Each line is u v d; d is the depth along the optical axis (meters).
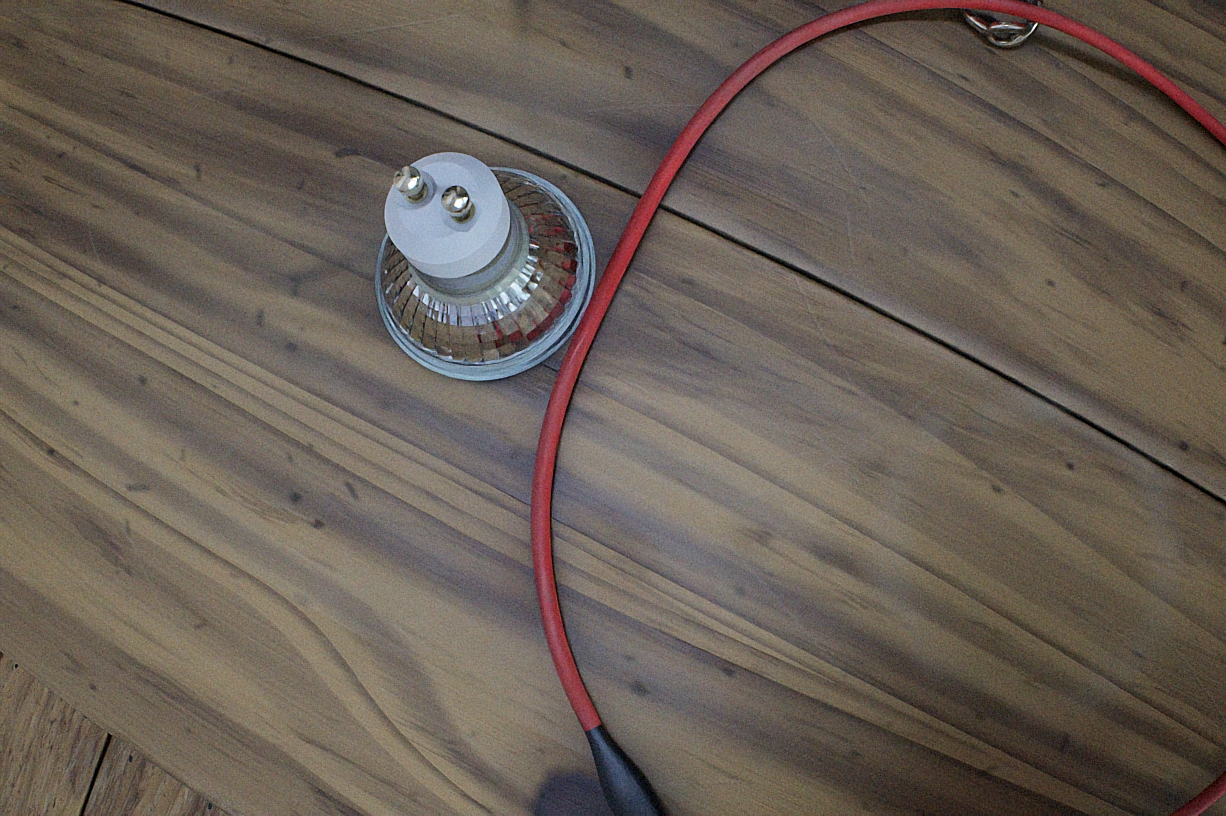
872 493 0.222
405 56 0.239
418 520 0.227
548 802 0.219
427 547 0.226
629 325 0.229
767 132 0.232
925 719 0.216
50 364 0.236
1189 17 0.229
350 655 0.225
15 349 0.238
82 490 0.233
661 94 0.234
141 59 0.244
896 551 0.221
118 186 0.240
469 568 0.225
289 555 0.228
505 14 0.239
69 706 0.968
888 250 0.227
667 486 0.225
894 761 0.216
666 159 0.228
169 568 0.229
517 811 0.219
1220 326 0.221
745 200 0.230
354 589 0.226
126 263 0.238
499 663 0.223
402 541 0.227
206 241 0.237
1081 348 0.223
